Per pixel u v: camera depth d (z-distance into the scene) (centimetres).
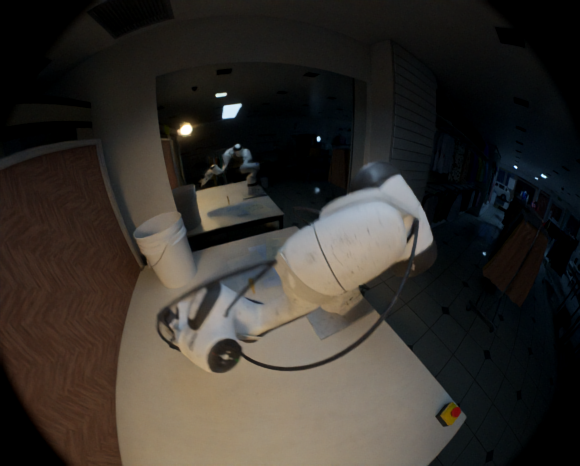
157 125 75.8
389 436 28.5
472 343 99.6
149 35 31.8
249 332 34.3
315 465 24.5
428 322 136.6
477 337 102.1
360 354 57.7
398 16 32.6
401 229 18.2
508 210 243.7
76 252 38.2
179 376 48.1
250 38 63.4
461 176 199.2
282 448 30.2
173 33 39.9
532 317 72.8
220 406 41.3
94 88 33.0
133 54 35.6
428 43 47.4
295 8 45.4
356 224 19.3
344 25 60.9
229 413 39.6
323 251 20.2
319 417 39.2
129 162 78.2
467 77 61.1
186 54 55.5
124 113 58.7
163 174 94.7
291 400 45.0
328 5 39.7
